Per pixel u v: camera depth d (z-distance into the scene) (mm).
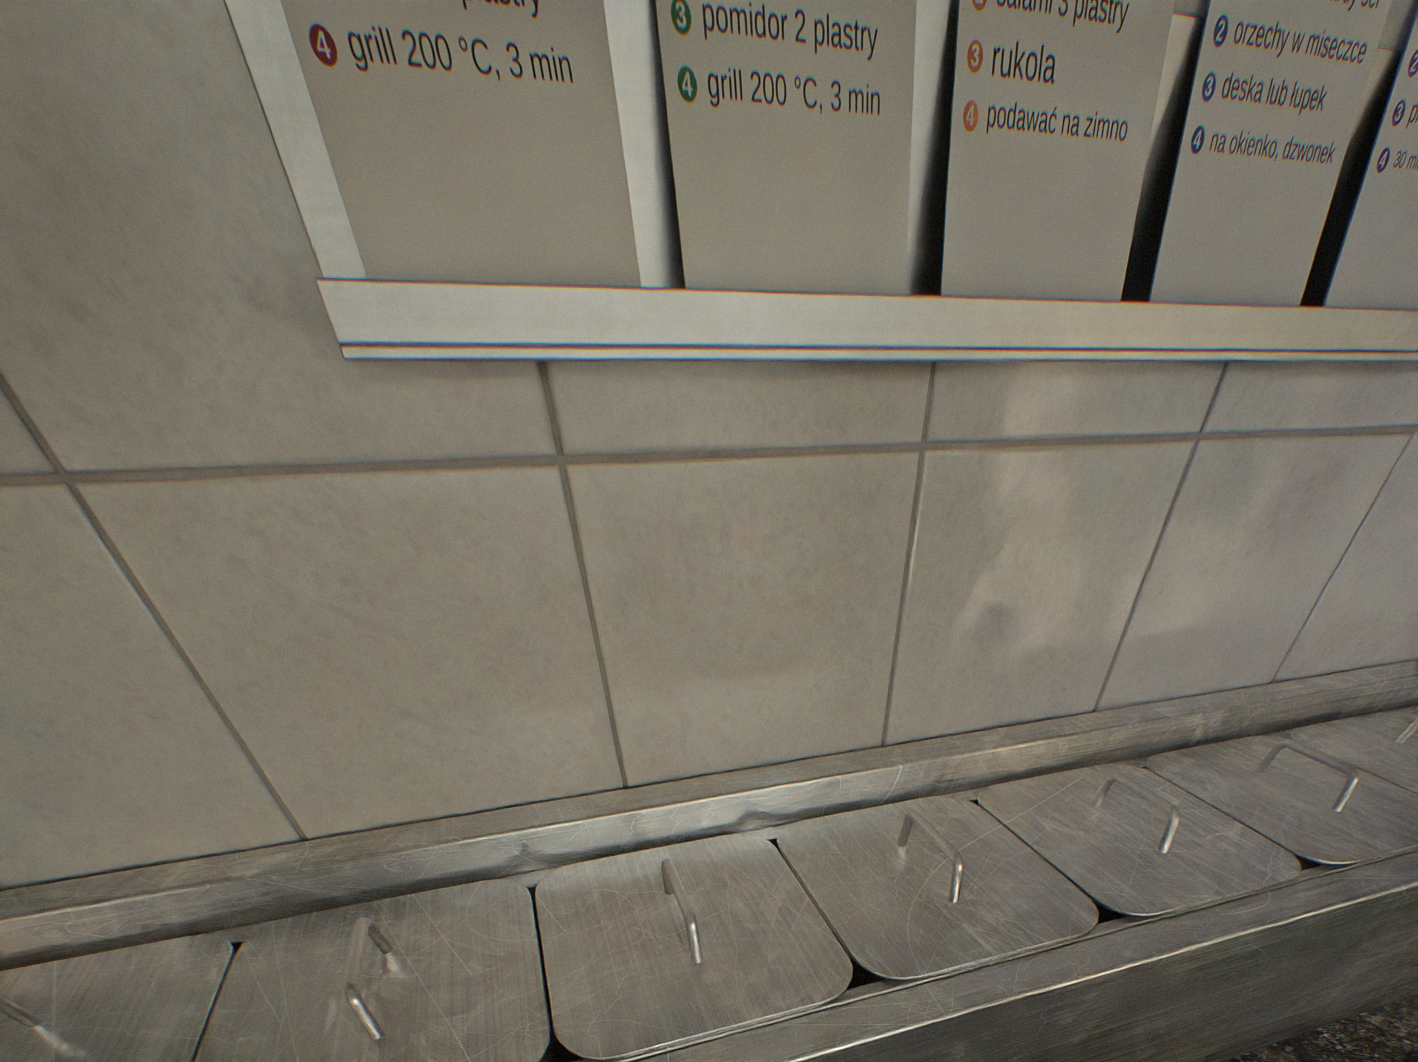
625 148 232
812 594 367
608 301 239
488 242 225
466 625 321
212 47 194
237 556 275
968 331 283
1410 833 413
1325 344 338
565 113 215
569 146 219
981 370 318
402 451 269
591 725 377
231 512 265
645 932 342
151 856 346
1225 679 526
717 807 406
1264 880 376
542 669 347
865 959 326
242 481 260
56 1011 301
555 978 316
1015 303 281
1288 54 270
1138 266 308
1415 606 542
